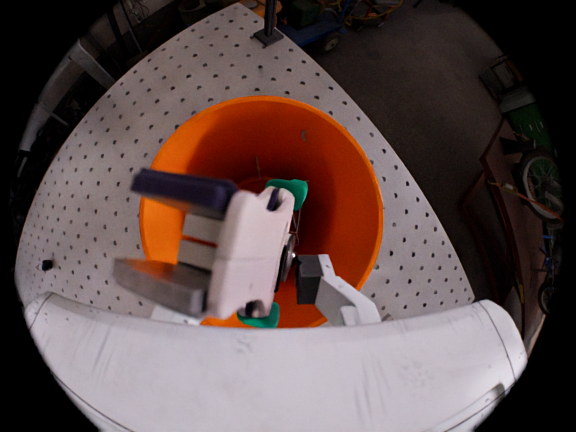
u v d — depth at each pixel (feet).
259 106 0.742
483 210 4.908
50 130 2.380
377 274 1.727
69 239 1.439
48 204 1.387
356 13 4.073
